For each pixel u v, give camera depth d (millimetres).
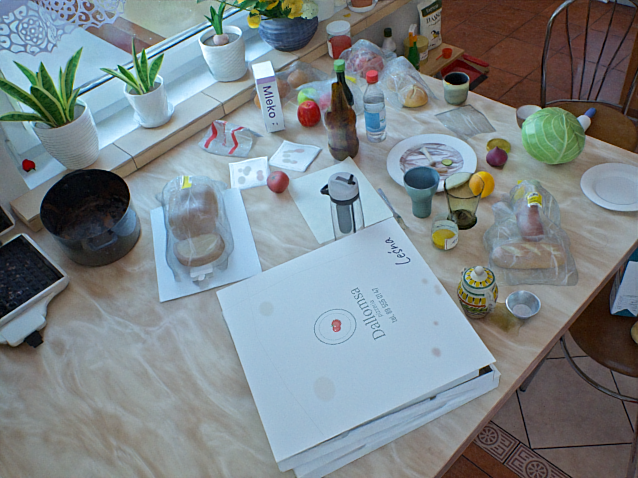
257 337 1316
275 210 1734
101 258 1629
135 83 1944
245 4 2041
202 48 2061
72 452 1289
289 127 2001
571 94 2484
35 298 1537
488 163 1753
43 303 1540
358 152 1872
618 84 3316
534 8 3983
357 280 1369
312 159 1871
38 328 1492
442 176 1732
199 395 1349
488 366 1224
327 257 1431
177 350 1439
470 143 1843
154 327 1494
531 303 1404
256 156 1915
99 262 1639
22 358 1473
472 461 1996
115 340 1480
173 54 2112
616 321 1757
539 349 1334
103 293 1589
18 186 1804
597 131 2343
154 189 1859
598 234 1541
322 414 1170
